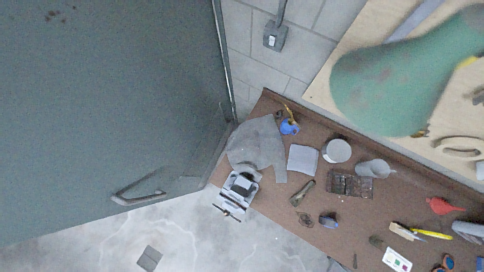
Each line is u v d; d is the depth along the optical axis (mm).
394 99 156
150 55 423
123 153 470
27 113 254
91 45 296
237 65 843
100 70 326
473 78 373
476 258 710
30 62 236
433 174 764
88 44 291
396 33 342
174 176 867
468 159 530
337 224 691
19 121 249
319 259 1477
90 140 364
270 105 918
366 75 167
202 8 540
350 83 178
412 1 317
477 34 108
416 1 315
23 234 314
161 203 1613
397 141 693
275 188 794
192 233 1539
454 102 439
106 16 299
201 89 761
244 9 541
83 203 412
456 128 502
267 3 484
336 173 812
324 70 567
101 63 323
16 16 209
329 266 1462
